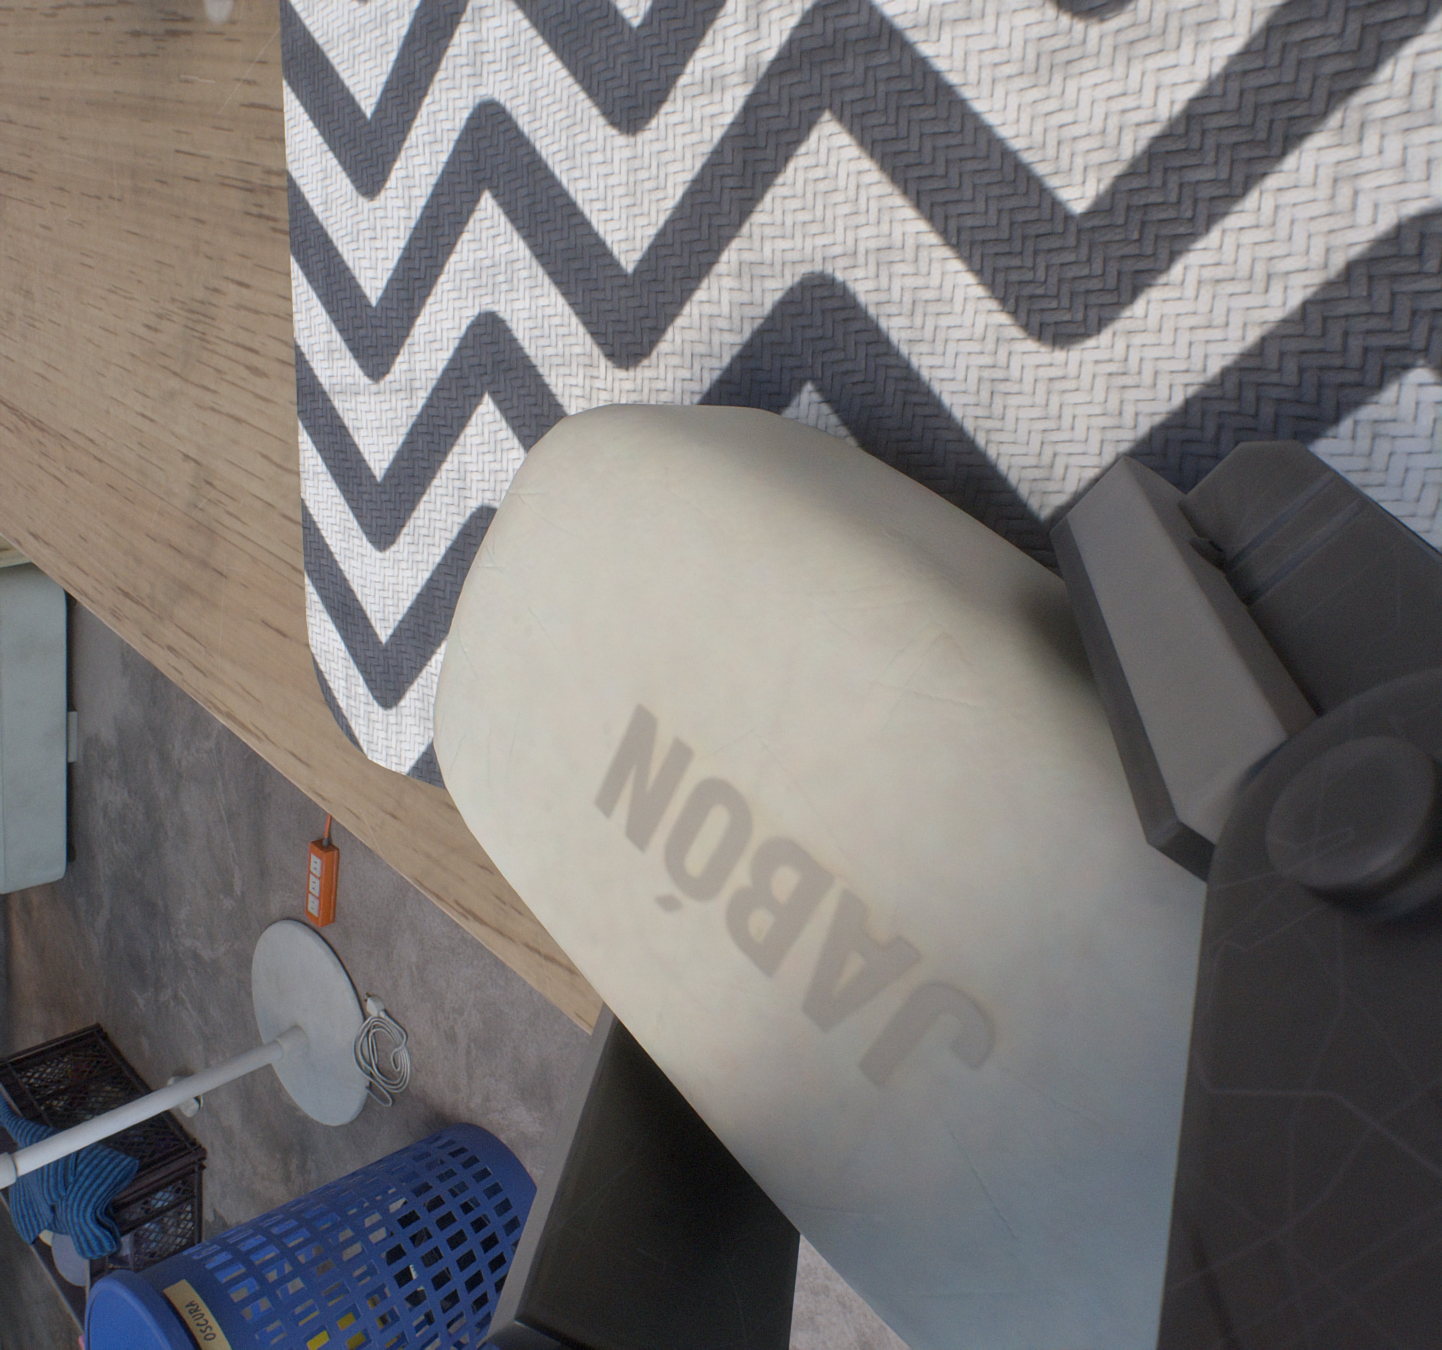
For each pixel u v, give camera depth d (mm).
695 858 75
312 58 141
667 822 76
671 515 72
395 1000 1613
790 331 98
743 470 70
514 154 118
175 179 174
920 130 87
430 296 132
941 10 84
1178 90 74
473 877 148
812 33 92
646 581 74
